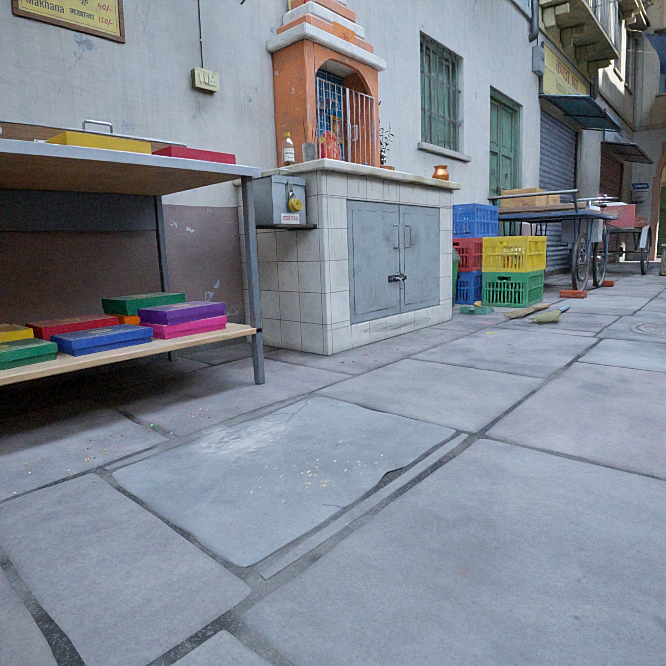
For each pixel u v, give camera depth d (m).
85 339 1.352
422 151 3.824
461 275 3.925
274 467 1.095
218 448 1.211
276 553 0.785
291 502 0.938
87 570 0.740
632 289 4.743
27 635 0.602
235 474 1.065
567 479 0.984
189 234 2.295
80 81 1.835
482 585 0.683
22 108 1.691
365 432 1.285
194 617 0.639
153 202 2.068
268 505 0.929
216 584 0.705
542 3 5.533
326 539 0.816
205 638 0.607
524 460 1.083
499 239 3.637
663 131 10.604
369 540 0.807
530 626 0.600
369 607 0.650
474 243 3.832
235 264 2.523
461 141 4.380
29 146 1.096
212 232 2.393
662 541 0.755
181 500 0.956
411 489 0.979
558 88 6.175
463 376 1.798
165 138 2.144
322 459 1.128
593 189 8.339
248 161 2.517
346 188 2.202
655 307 3.430
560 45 6.189
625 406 1.398
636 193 11.211
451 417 1.372
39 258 1.798
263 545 0.801
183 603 0.666
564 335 2.516
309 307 2.254
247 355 2.293
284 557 0.770
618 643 0.561
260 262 2.440
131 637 0.604
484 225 3.956
